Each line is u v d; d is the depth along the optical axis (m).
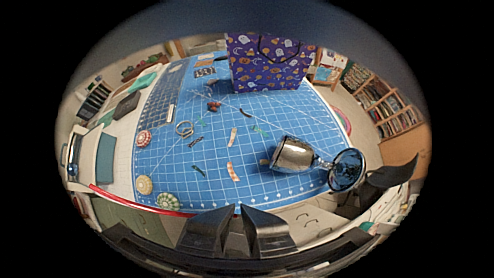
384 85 0.706
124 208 0.425
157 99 0.300
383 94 0.816
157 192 0.182
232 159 0.216
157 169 0.205
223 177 0.202
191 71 0.365
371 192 0.471
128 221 0.362
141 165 0.207
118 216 0.301
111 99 0.368
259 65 0.200
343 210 0.776
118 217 0.293
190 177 0.201
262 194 0.187
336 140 0.229
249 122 0.250
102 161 0.159
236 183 0.197
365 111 1.403
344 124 1.277
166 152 0.223
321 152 0.217
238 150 0.224
